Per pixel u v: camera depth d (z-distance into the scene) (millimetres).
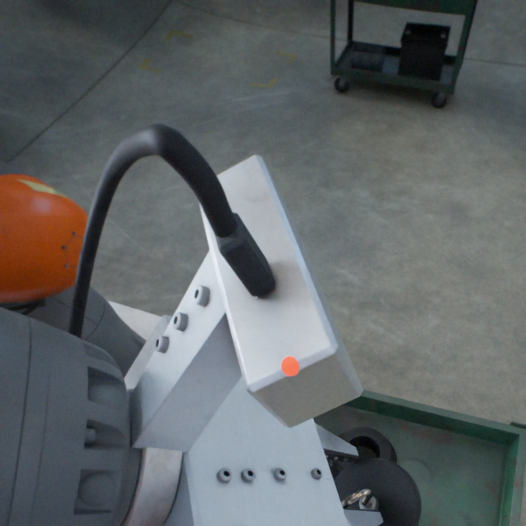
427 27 2424
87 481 148
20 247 489
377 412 685
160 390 155
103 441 153
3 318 141
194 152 87
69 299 693
